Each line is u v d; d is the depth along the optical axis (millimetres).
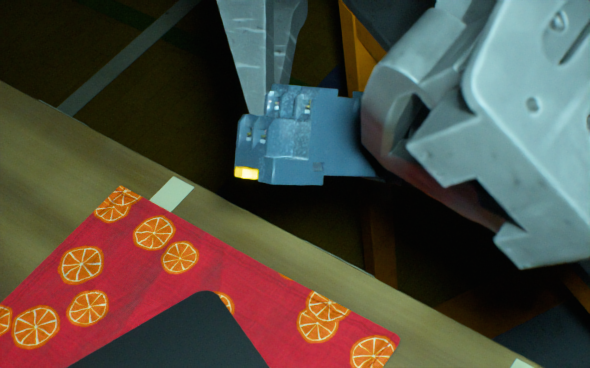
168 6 2262
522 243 170
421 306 525
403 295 531
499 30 153
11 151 641
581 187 155
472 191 216
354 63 947
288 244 563
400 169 254
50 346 535
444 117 166
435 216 1766
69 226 592
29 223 598
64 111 2067
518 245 172
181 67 2116
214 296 527
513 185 159
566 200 153
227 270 555
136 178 612
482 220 218
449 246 1718
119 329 537
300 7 369
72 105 2077
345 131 318
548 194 155
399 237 1744
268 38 335
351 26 910
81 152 633
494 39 153
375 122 223
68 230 590
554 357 1199
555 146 154
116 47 2187
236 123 1983
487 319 1361
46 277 567
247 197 1849
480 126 153
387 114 211
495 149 155
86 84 2116
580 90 159
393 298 530
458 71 182
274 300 538
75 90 2109
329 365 507
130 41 2195
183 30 2197
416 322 519
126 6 2279
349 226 1774
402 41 199
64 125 652
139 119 2025
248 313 534
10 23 2292
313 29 2146
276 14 361
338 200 1818
